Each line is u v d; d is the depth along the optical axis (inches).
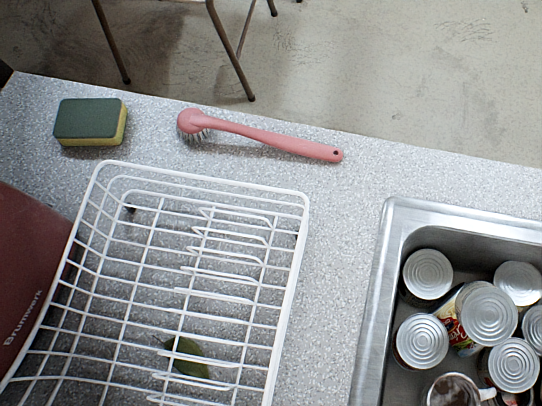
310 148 29.96
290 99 72.23
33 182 27.12
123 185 27.97
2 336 21.59
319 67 75.20
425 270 31.99
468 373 33.14
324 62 75.70
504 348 30.78
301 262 27.83
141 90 69.16
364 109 73.46
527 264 33.11
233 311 26.23
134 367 23.60
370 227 29.26
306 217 24.69
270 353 25.68
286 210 28.90
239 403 24.46
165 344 24.77
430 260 32.27
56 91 29.58
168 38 73.24
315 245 28.33
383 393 31.82
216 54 73.37
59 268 21.75
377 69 76.67
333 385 25.54
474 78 78.81
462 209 30.45
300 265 27.75
